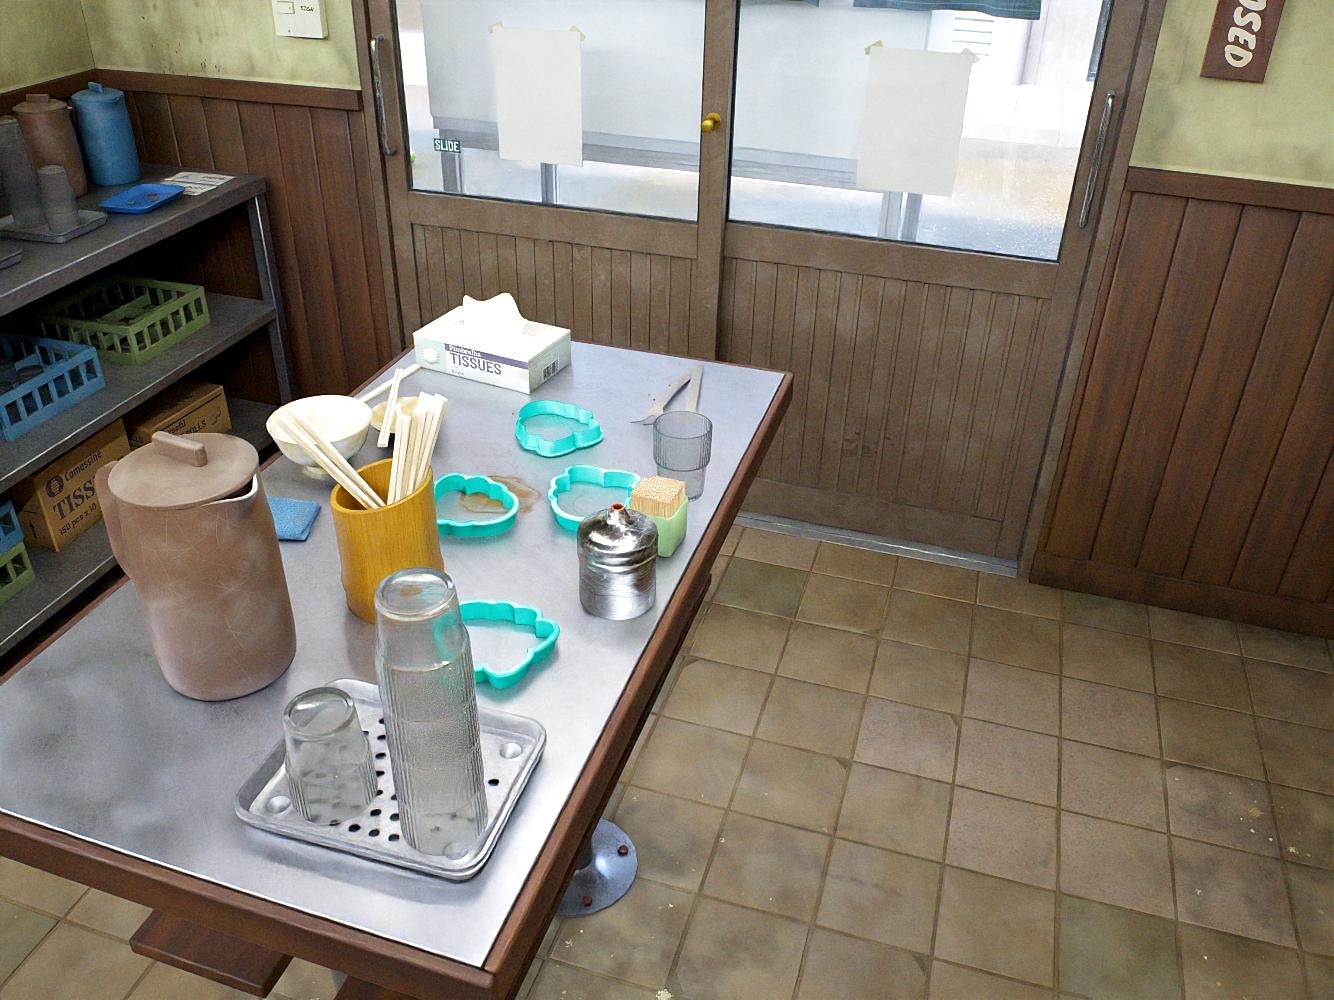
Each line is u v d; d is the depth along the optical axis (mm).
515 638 1026
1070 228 2289
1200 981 1745
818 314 2573
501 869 801
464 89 2812
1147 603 2593
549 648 1002
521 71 2455
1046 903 1872
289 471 1274
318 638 1019
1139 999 1717
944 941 1805
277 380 3089
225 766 880
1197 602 2552
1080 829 2012
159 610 891
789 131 2607
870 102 2302
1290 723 2263
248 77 2629
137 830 822
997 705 2294
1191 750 2189
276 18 2496
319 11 2457
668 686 2325
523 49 2427
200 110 2717
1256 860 1955
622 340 2719
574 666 994
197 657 913
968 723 2246
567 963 1759
